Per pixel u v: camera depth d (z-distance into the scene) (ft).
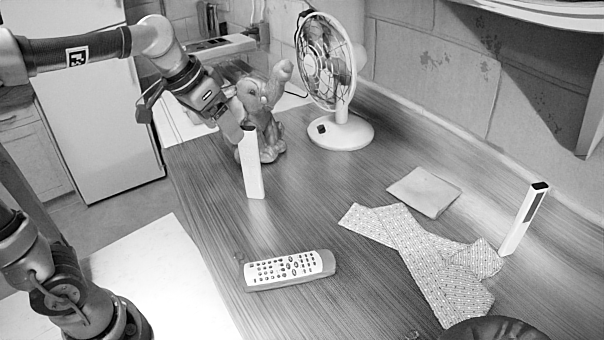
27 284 1.071
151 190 6.995
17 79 0.870
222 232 2.092
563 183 1.633
